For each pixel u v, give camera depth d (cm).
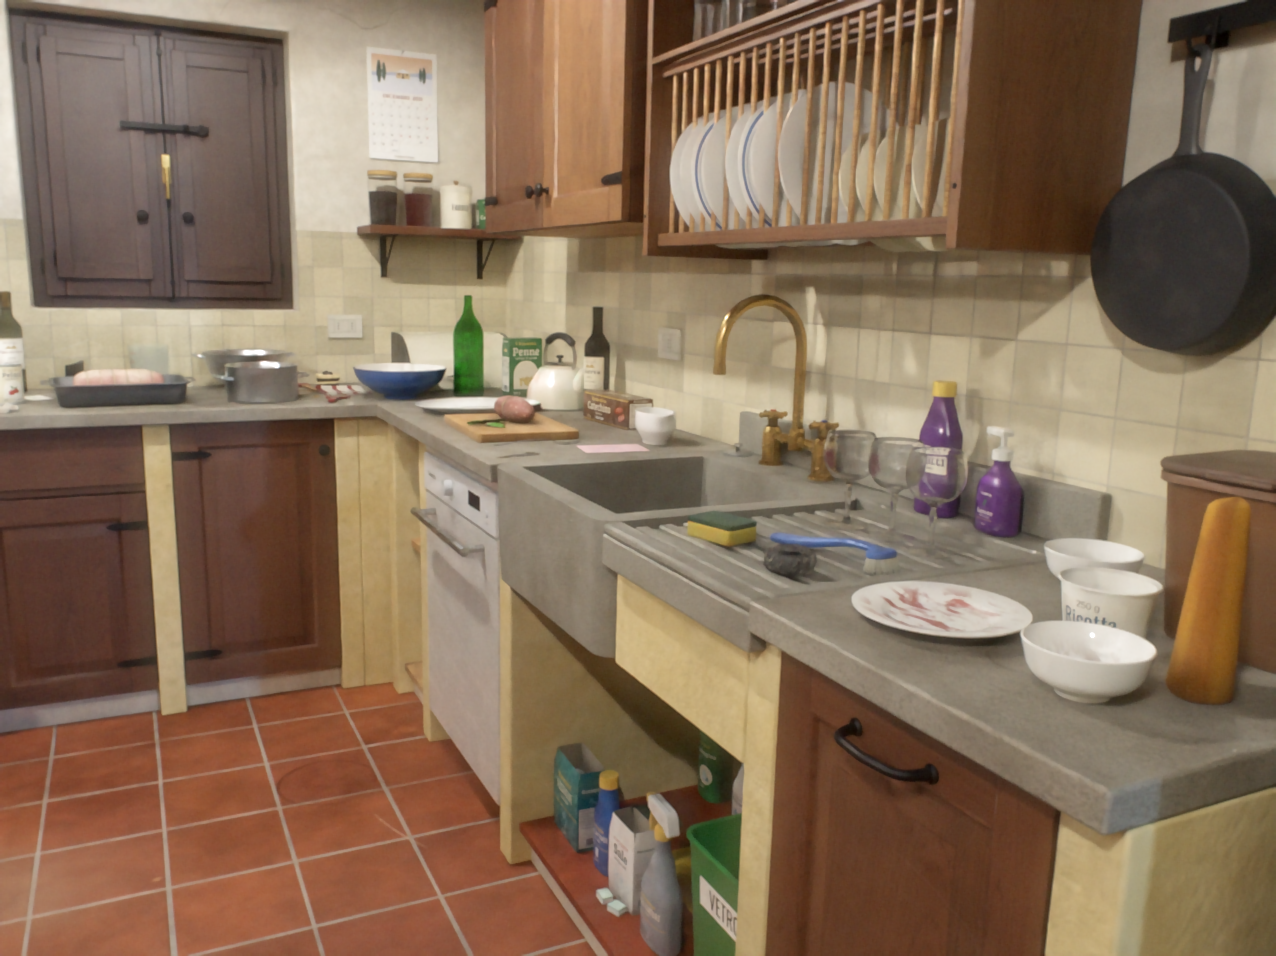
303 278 353.6
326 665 321.4
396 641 319.6
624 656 167.7
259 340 351.1
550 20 245.5
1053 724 92.6
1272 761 89.3
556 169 249.7
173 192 340.8
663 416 239.5
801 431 211.5
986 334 171.8
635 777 240.3
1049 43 136.3
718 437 252.4
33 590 282.3
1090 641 103.8
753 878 135.5
